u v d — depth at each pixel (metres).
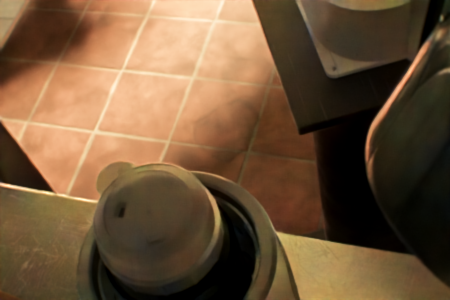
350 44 0.650
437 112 0.213
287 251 0.517
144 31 1.931
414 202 0.219
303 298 0.494
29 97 1.873
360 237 0.957
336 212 0.937
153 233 0.312
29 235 0.567
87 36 1.963
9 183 0.867
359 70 0.663
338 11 0.620
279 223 1.522
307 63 0.682
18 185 0.879
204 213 0.312
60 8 2.053
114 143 1.731
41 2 2.085
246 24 1.871
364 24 0.620
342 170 0.827
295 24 0.713
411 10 0.251
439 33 0.228
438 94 0.214
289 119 1.673
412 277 0.488
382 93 0.645
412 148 0.221
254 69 1.781
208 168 1.637
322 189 0.936
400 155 0.226
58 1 2.073
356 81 0.658
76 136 1.766
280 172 1.594
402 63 0.660
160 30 1.921
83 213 0.569
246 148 1.648
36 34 2.010
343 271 0.500
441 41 0.223
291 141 1.637
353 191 0.856
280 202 1.550
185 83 1.797
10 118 1.845
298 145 1.627
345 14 0.619
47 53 1.957
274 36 0.709
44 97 1.862
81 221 0.565
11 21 2.063
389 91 0.645
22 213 0.581
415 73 0.232
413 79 0.232
